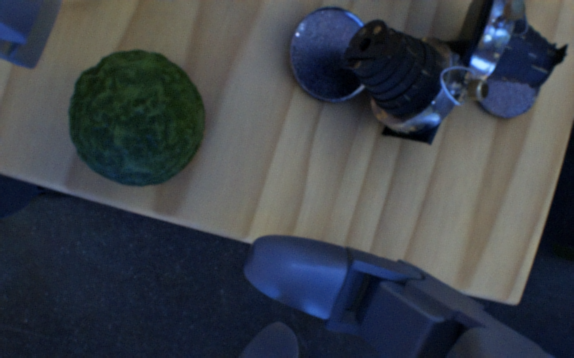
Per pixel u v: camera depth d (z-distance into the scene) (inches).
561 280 53.74
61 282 37.59
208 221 9.26
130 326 39.67
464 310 4.47
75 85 6.79
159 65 6.79
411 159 10.38
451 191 10.78
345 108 9.80
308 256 5.07
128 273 39.15
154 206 8.93
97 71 6.62
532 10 10.94
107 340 39.21
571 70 11.52
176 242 40.04
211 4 8.79
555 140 11.59
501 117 10.98
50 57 8.07
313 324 44.59
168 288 40.28
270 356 4.32
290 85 9.42
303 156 9.66
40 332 37.47
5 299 36.35
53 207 36.79
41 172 8.26
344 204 10.04
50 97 8.15
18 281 36.53
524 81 9.09
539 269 52.35
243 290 42.23
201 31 8.80
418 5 10.02
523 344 3.66
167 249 39.89
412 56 7.79
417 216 10.59
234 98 9.13
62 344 38.11
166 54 8.67
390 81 7.91
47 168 8.28
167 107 6.70
